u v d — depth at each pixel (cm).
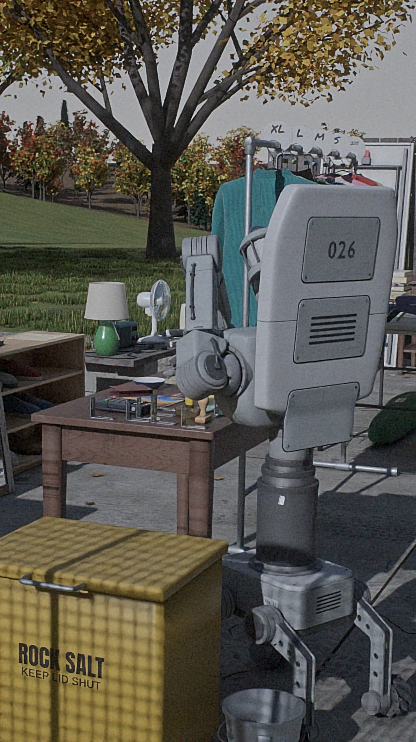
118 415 325.4
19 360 620.1
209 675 284.3
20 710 271.0
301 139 480.8
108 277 1831.0
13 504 515.5
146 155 2459.3
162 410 334.1
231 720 269.0
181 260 304.7
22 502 519.1
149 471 581.1
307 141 480.0
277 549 302.8
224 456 325.8
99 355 681.6
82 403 342.7
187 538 287.9
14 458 568.9
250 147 422.2
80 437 324.8
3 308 1355.6
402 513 512.9
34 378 585.0
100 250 2759.7
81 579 257.9
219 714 311.7
